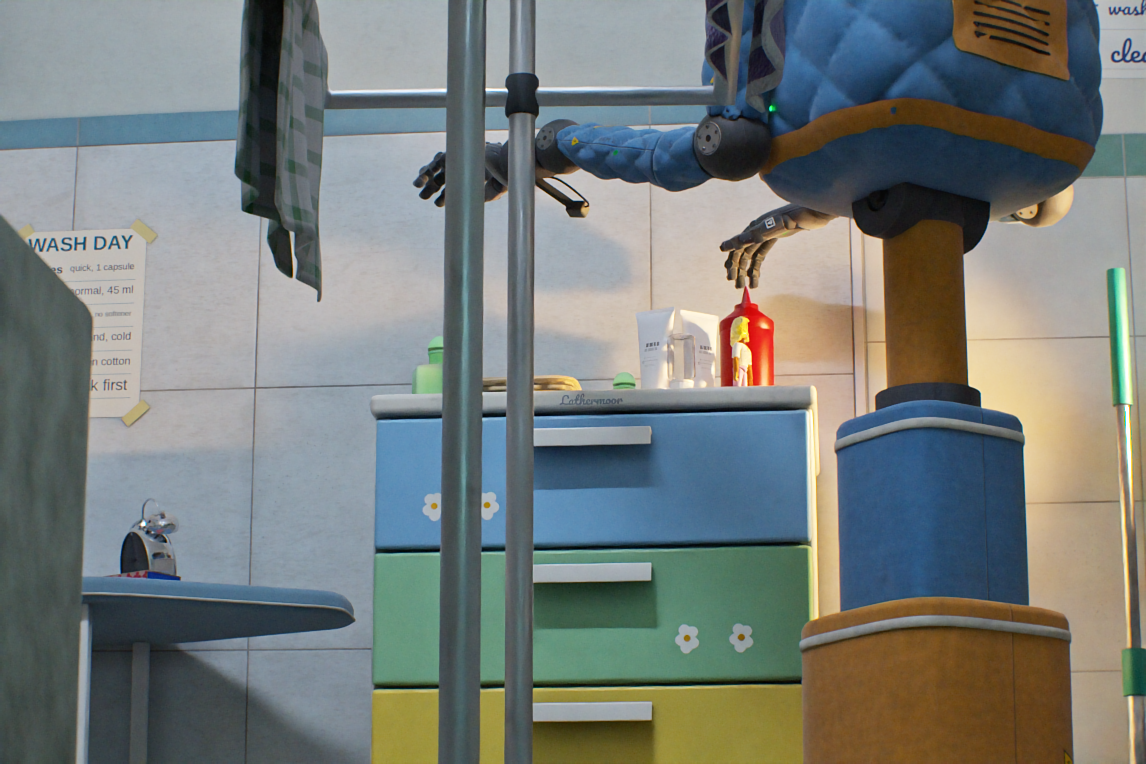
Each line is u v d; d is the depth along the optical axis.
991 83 3.223
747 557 3.558
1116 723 3.914
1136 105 4.145
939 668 3.059
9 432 0.803
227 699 4.045
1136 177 4.114
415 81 4.267
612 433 3.582
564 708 3.499
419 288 4.174
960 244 3.321
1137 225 4.095
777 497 3.574
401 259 4.188
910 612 3.082
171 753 4.033
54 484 0.849
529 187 2.553
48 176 4.281
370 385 4.143
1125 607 3.796
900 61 3.173
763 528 3.566
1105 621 3.953
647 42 4.245
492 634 3.566
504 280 4.163
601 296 4.142
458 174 1.732
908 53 3.177
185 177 4.257
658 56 4.238
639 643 3.544
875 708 3.092
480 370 1.707
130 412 4.168
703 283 4.131
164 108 4.299
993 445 3.212
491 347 4.139
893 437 3.196
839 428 3.289
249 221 4.228
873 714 3.094
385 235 4.200
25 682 0.811
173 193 4.253
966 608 3.085
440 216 4.199
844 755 3.125
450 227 1.726
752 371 3.952
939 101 3.182
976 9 3.232
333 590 4.070
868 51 3.178
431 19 4.291
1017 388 4.052
